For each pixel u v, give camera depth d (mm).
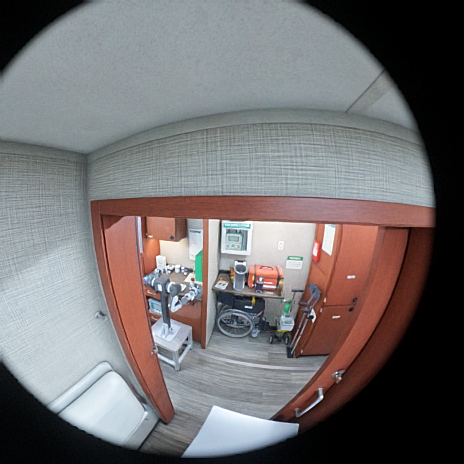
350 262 934
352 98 105
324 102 139
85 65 90
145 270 2017
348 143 150
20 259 208
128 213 311
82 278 373
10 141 164
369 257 842
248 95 167
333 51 56
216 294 1957
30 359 149
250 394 874
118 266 416
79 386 233
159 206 277
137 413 322
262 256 1775
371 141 129
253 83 141
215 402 835
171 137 264
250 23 59
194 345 1651
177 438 436
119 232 423
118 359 447
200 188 254
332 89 108
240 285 1550
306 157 183
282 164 199
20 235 213
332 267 1028
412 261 137
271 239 1713
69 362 254
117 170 327
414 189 93
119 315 407
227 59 107
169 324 1431
